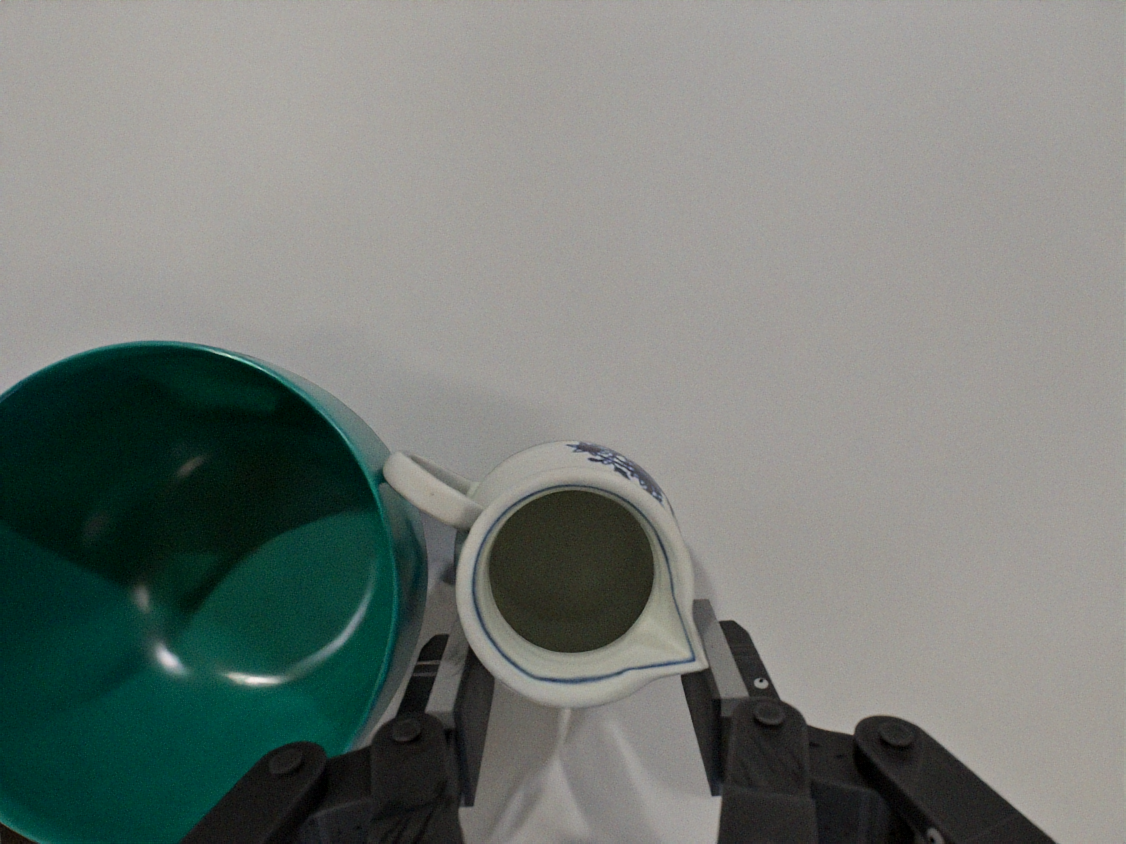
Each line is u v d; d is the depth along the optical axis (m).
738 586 0.209
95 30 0.224
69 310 0.214
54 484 0.167
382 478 0.140
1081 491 0.213
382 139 0.221
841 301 0.218
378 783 0.095
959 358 0.217
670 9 0.227
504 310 0.216
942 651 0.208
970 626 0.209
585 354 0.215
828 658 0.207
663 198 0.221
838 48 0.227
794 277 0.219
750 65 0.226
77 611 0.175
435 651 0.137
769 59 0.226
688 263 0.219
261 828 0.088
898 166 0.223
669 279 0.218
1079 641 0.209
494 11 0.226
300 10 0.225
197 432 0.189
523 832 0.201
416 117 0.222
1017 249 0.221
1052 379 0.217
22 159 0.219
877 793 0.093
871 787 0.094
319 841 0.097
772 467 0.213
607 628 0.189
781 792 0.089
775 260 0.219
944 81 0.226
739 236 0.220
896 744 0.094
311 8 0.226
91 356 0.137
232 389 0.176
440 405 0.213
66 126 0.220
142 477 0.187
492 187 0.220
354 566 0.195
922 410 0.215
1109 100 0.227
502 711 0.204
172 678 0.184
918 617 0.209
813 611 0.208
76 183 0.219
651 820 0.202
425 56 0.224
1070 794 0.204
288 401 0.180
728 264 0.219
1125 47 0.229
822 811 0.097
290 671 0.190
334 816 0.097
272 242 0.217
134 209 0.218
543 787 0.202
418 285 0.217
